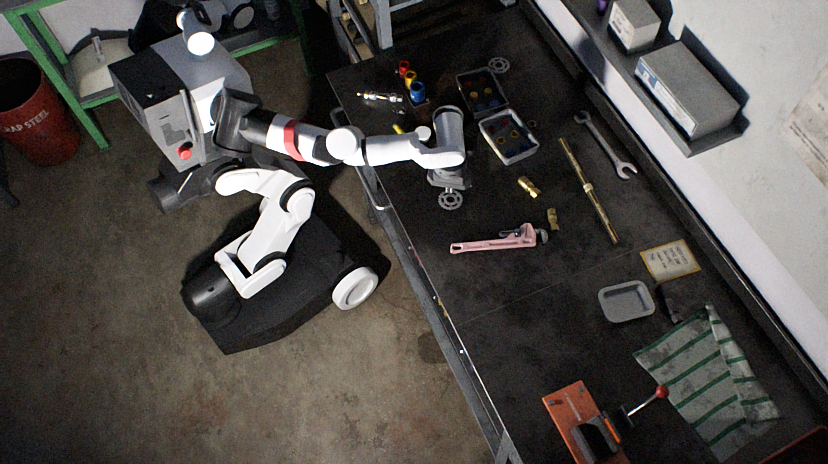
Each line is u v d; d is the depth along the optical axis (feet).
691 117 4.874
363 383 8.712
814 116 4.356
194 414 8.629
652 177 6.433
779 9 4.296
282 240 8.394
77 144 10.773
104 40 10.150
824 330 5.110
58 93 10.978
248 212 10.071
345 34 9.429
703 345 5.671
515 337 5.793
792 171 4.723
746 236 5.559
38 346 9.196
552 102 7.013
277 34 10.397
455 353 8.088
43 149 10.279
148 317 9.321
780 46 4.402
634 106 6.396
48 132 10.097
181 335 9.166
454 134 5.423
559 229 6.281
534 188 6.407
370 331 9.054
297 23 10.324
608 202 6.395
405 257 8.751
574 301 5.925
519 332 5.813
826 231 4.637
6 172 10.383
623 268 6.055
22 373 9.018
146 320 9.301
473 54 7.392
